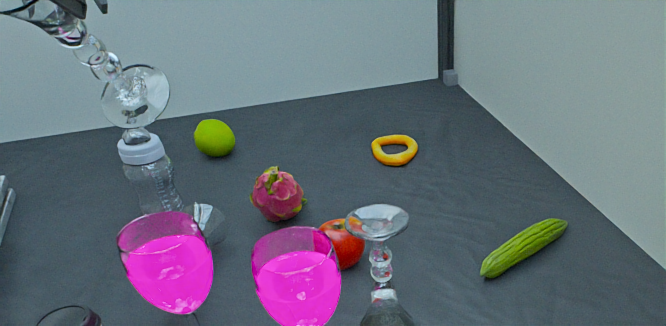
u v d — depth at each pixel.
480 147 1.129
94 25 1.103
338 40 1.275
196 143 1.077
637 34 0.768
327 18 1.240
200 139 1.066
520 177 1.038
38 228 0.932
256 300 0.792
